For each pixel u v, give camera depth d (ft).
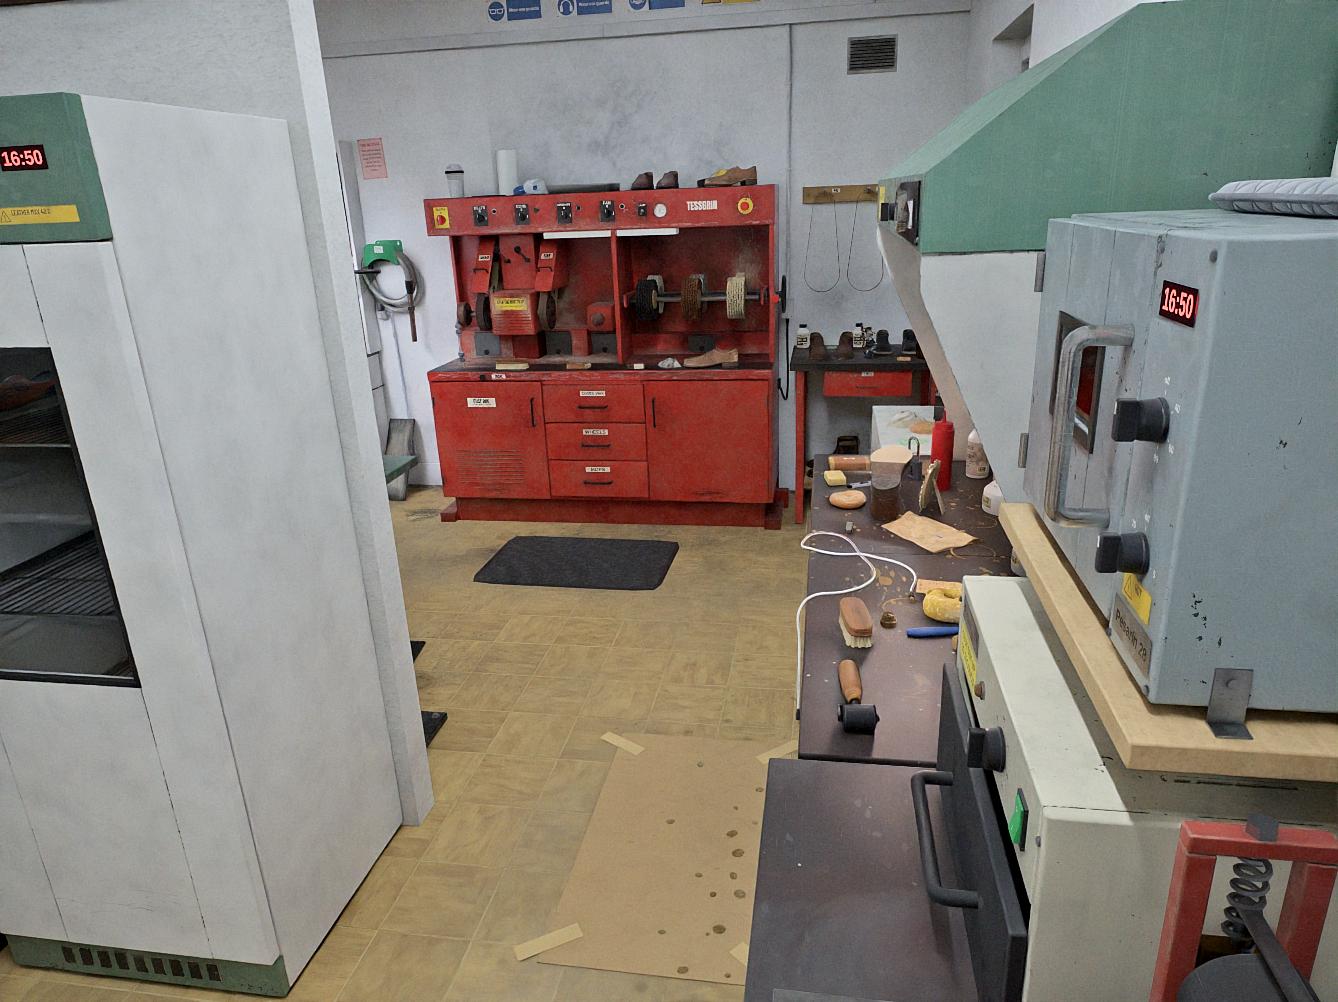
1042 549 3.050
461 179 15.920
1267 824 1.780
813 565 6.157
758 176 15.067
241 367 5.786
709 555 14.019
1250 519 1.883
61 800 6.051
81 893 6.327
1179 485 1.907
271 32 6.055
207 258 5.450
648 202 14.148
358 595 7.299
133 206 4.863
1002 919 2.436
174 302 5.181
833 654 4.972
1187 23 3.633
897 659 4.892
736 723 9.560
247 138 5.804
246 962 6.324
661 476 14.875
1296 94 3.650
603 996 6.362
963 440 8.259
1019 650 2.976
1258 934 1.767
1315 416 1.795
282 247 6.198
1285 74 3.634
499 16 14.910
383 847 7.797
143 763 5.810
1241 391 1.803
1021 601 3.321
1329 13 3.543
